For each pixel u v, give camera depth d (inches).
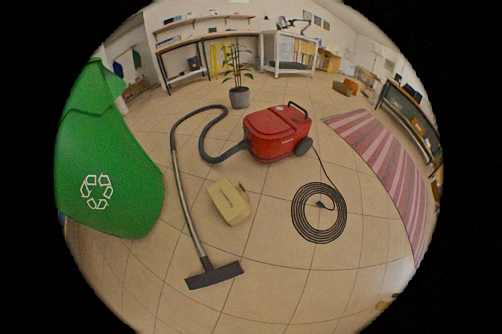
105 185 9.30
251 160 28.54
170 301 11.74
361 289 9.92
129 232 14.95
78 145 4.20
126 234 14.63
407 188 19.47
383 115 48.89
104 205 9.20
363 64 91.96
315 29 59.89
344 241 17.25
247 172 26.87
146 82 87.49
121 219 12.55
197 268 16.61
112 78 7.52
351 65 96.90
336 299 10.65
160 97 63.61
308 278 14.70
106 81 6.72
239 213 17.66
